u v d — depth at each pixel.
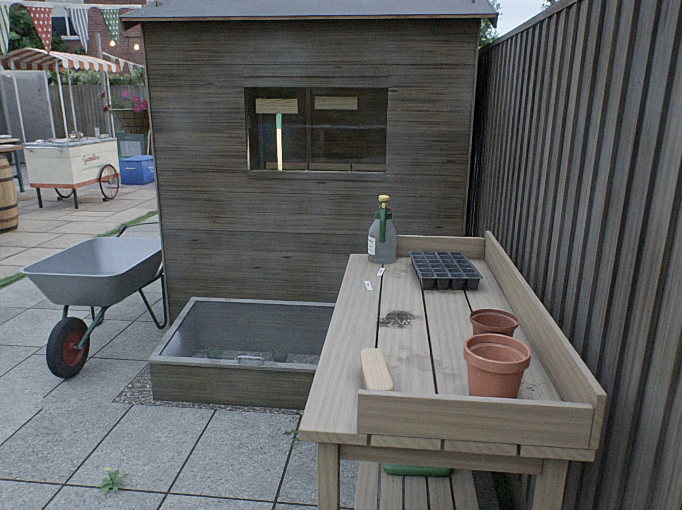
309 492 2.077
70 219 6.724
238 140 2.991
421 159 2.913
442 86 2.794
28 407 2.635
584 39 1.408
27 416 2.560
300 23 2.780
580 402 1.044
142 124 3.286
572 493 1.382
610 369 1.174
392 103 2.846
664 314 0.963
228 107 2.945
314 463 2.242
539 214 1.785
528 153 1.993
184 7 2.959
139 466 2.218
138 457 2.273
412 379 1.242
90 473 2.175
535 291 1.823
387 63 2.792
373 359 1.228
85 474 2.169
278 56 2.840
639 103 1.075
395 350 1.385
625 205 1.133
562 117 1.563
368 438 1.095
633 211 1.095
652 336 1.003
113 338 3.399
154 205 7.636
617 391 1.149
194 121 2.986
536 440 1.002
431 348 1.404
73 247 3.377
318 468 1.115
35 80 11.489
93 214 7.023
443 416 1.009
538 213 1.807
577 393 1.062
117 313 3.790
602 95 1.269
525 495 1.829
